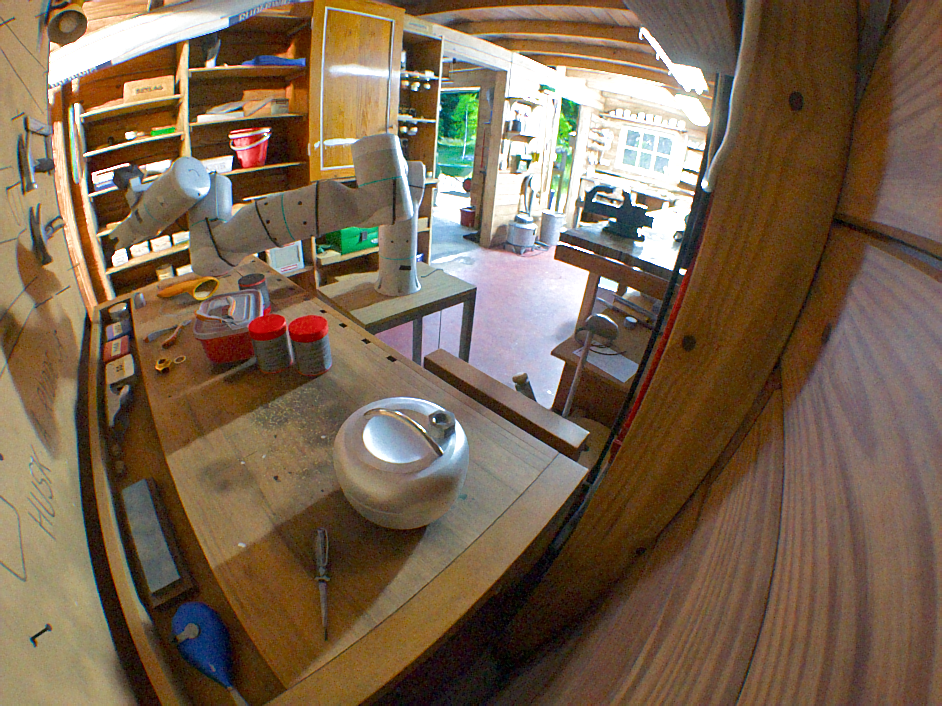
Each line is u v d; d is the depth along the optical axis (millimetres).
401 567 383
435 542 416
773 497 127
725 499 201
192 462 465
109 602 274
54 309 505
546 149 4120
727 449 269
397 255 1129
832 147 140
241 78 1592
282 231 638
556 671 320
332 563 376
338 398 631
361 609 332
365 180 654
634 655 162
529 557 879
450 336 2421
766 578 92
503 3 1686
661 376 305
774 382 213
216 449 496
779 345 219
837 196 151
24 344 317
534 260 3937
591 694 166
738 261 225
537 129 3879
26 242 375
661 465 332
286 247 2078
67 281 659
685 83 1881
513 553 408
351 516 436
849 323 108
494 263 3731
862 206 109
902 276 65
